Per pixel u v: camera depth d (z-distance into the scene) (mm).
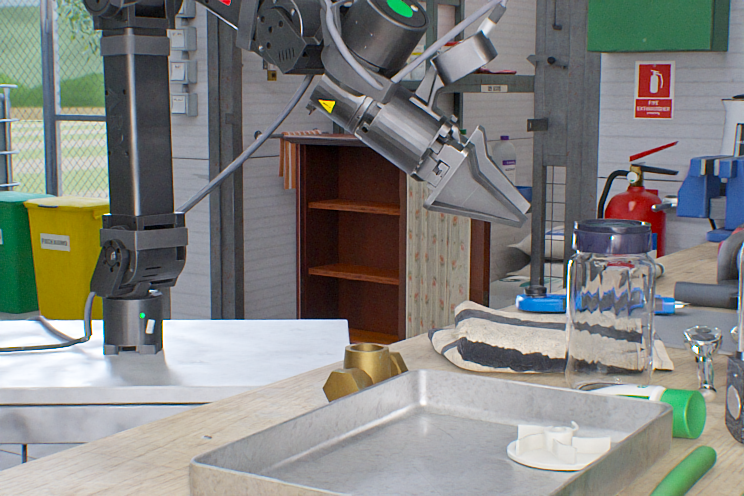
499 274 5365
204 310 3810
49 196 6138
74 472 729
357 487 694
